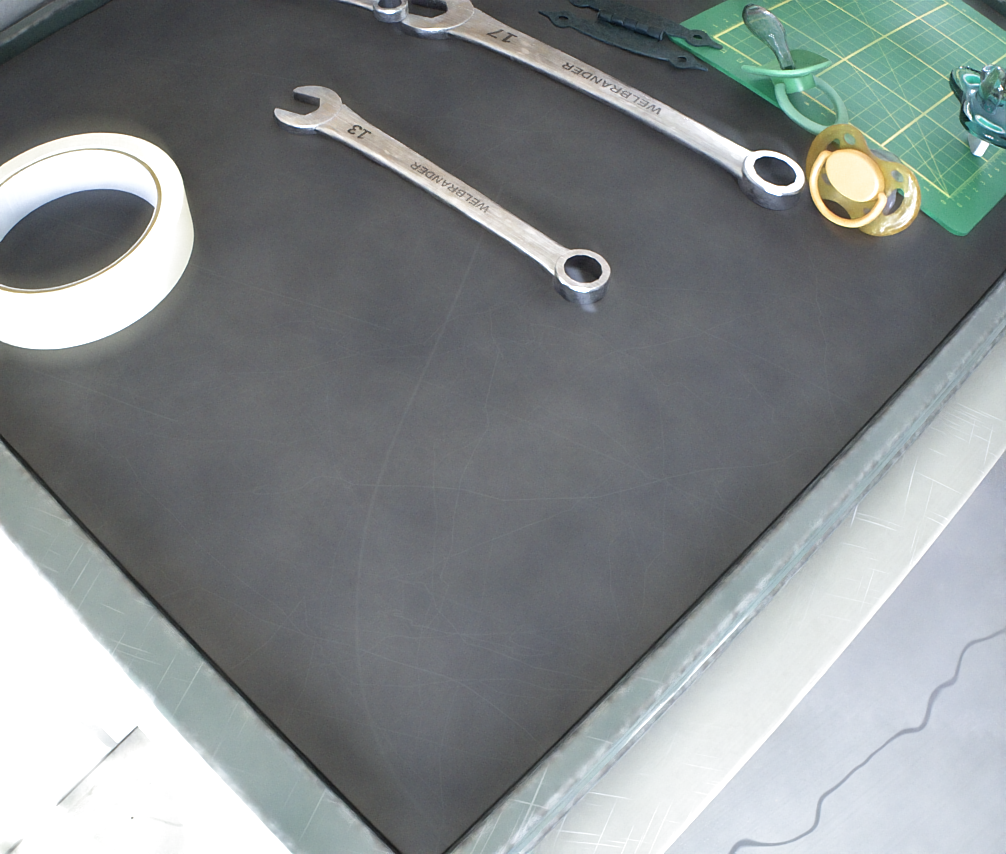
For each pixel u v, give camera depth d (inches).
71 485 13.76
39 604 27.11
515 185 15.52
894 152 16.03
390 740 12.67
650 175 15.67
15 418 14.12
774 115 16.31
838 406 14.27
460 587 13.30
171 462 13.87
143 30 17.02
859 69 16.84
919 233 15.49
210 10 17.19
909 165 15.93
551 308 14.72
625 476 13.83
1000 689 51.24
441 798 12.45
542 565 13.41
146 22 17.11
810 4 17.57
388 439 13.98
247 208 15.35
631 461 13.91
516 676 12.93
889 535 15.60
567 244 15.13
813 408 14.25
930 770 49.85
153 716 15.37
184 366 14.37
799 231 15.36
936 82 16.91
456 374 14.32
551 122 16.04
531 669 12.96
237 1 17.27
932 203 15.63
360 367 14.35
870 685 51.25
